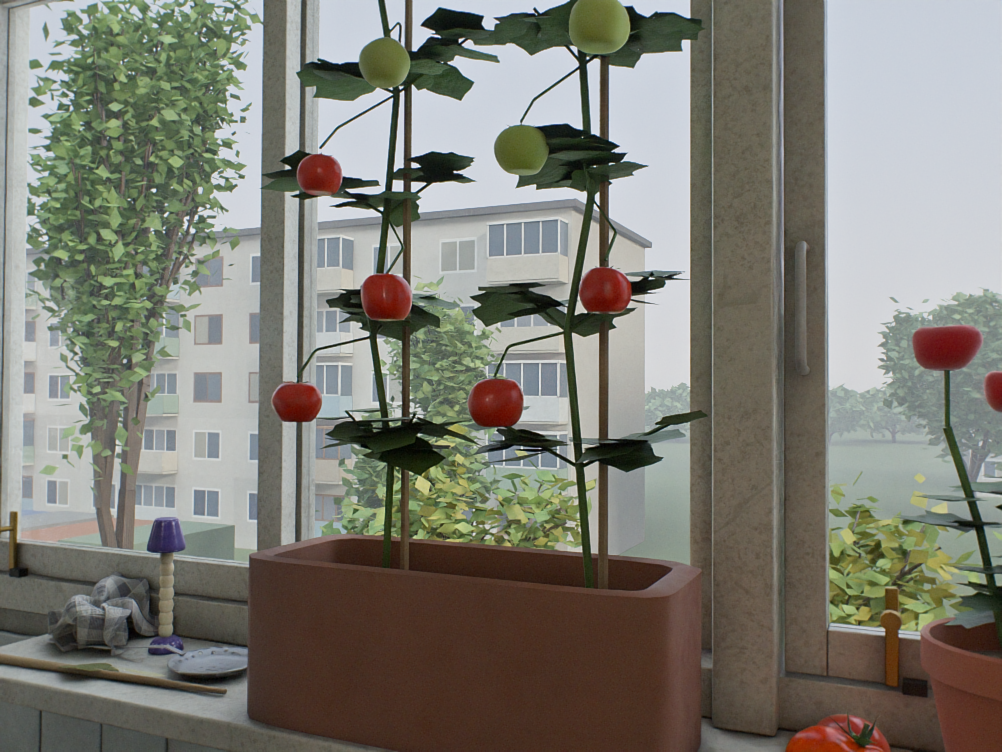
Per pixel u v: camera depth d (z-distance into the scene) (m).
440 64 0.915
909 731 0.834
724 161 0.887
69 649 1.133
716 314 0.887
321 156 0.890
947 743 0.690
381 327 0.962
